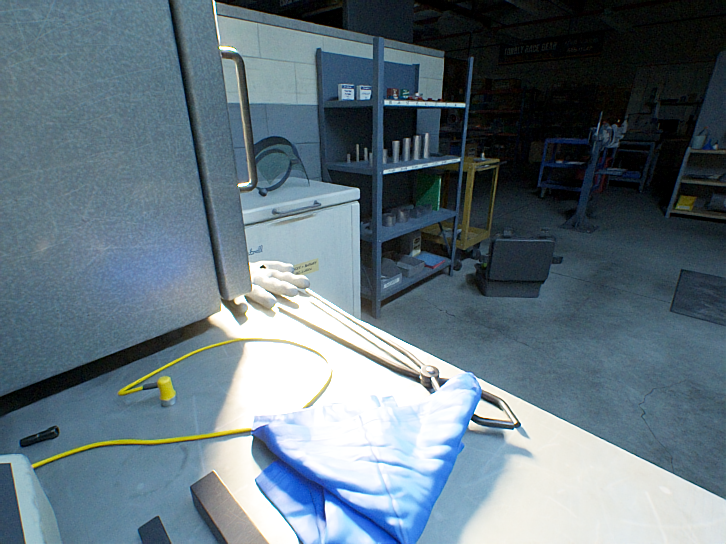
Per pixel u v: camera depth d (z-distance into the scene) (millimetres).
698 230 3963
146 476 308
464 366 1825
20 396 397
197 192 436
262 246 1375
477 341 2027
